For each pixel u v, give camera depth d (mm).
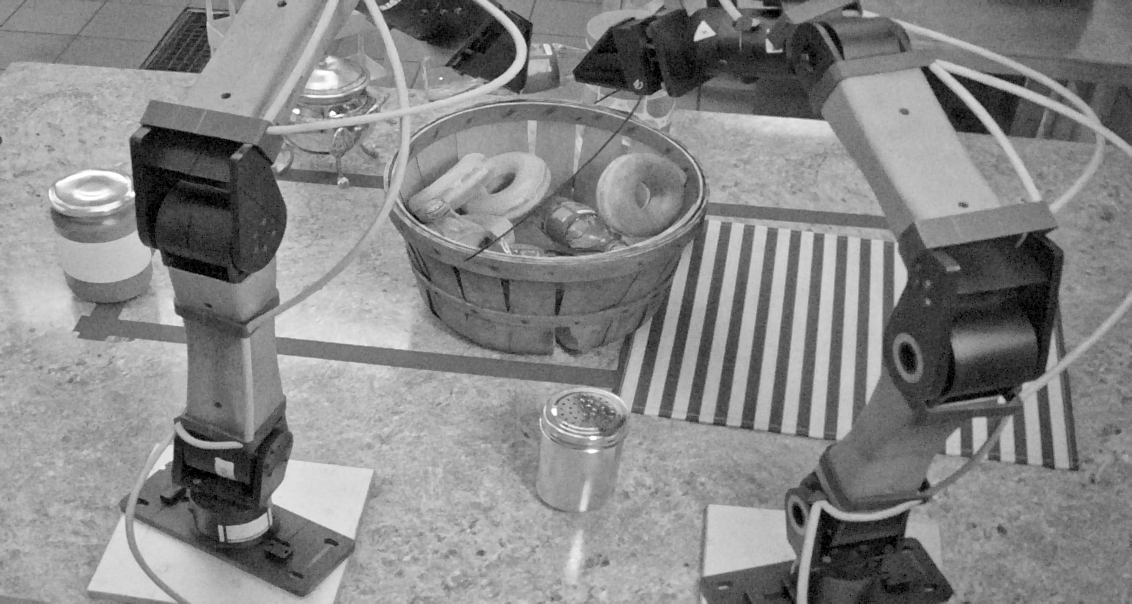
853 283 1504
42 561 1212
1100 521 1207
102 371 1422
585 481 1205
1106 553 1175
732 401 1357
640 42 1105
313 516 1239
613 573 1187
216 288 1021
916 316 866
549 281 1285
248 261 993
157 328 1477
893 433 946
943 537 1203
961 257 856
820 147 1736
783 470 1282
